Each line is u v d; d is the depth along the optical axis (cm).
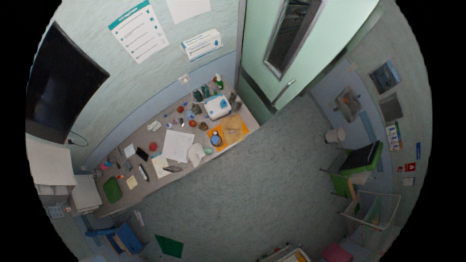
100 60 31.5
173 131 98.3
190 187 167.5
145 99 77.7
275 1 37.0
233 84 144.7
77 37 12.7
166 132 98.1
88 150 62.1
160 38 47.2
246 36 76.3
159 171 89.1
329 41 30.1
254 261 123.8
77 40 13.7
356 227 98.4
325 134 183.4
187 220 151.5
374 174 94.3
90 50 23.2
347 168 112.4
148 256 114.7
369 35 45.4
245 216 154.4
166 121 100.7
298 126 190.8
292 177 169.1
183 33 53.2
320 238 126.3
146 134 97.7
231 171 174.3
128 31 32.2
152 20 35.8
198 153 91.1
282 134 187.8
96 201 64.7
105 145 79.0
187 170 90.1
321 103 182.5
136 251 86.7
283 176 170.2
